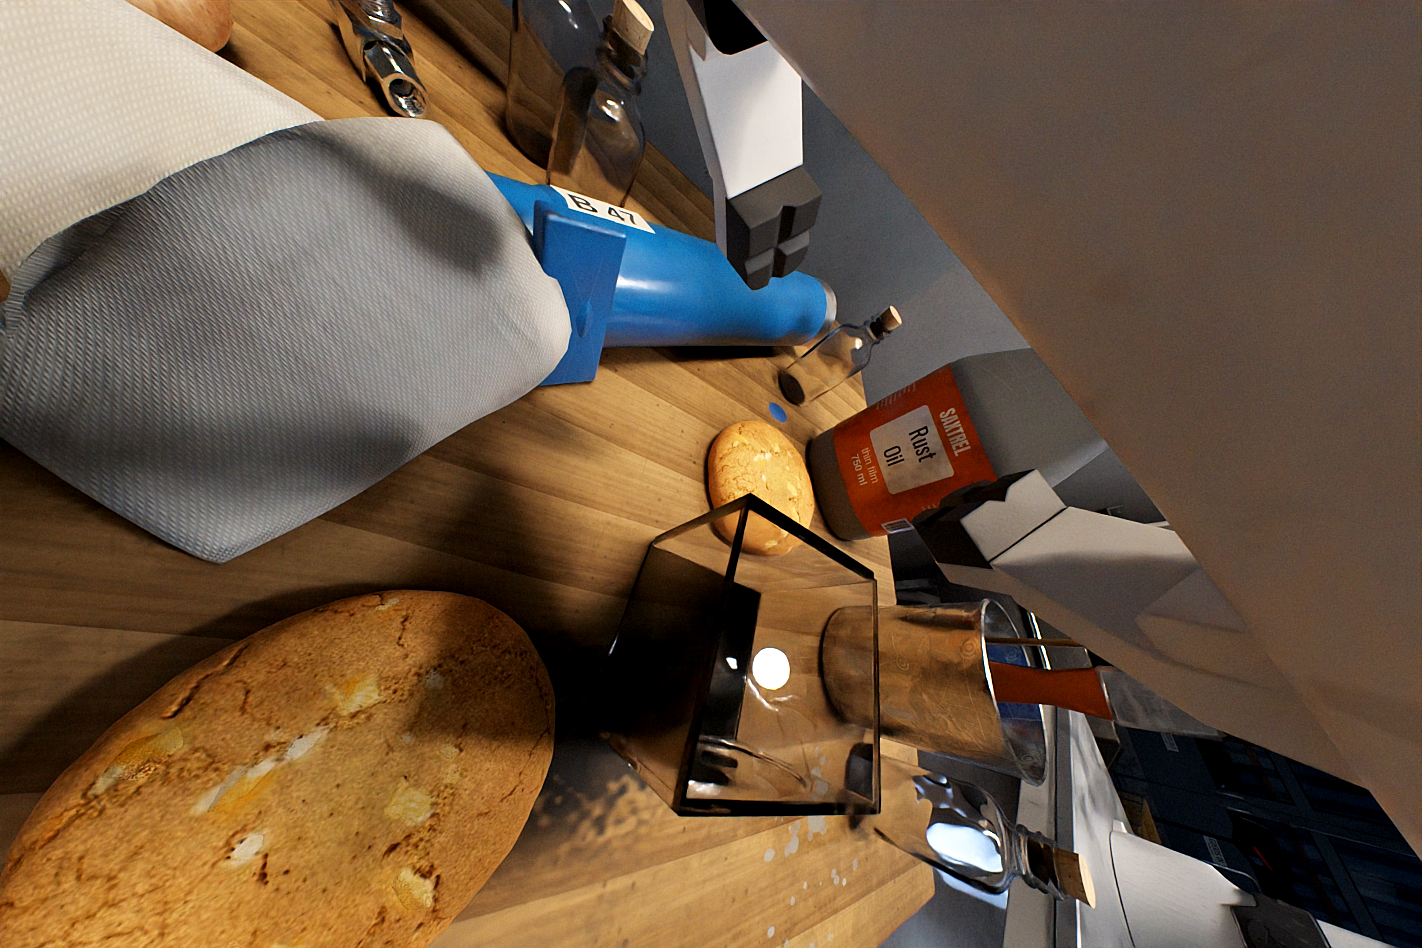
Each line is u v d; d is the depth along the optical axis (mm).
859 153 275
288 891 59
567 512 136
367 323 76
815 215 64
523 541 122
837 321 429
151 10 88
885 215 315
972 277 371
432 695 79
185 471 69
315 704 67
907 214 313
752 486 182
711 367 227
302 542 87
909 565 1648
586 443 151
